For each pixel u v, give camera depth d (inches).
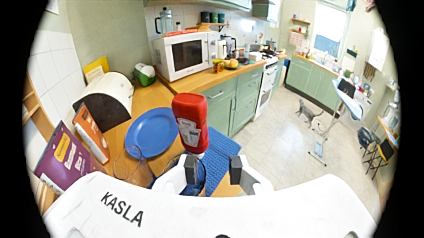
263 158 51.47
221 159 12.35
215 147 13.58
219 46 36.32
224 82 34.52
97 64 21.17
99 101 12.90
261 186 2.44
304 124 67.03
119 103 15.48
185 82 28.32
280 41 107.74
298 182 39.46
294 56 86.38
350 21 35.11
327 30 62.42
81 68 18.37
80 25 13.19
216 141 14.26
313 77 78.18
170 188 2.42
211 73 32.54
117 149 12.97
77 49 15.30
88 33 16.23
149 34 30.67
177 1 28.22
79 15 11.59
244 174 3.11
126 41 26.46
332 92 65.99
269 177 43.96
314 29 73.53
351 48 44.87
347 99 26.58
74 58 14.29
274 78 71.88
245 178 3.09
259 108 67.34
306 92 89.12
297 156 49.53
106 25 19.50
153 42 28.81
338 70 62.11
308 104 86.59
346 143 47.83
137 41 29.09
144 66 26.36
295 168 44.84
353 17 30.62
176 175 2.95
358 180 26.59
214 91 33.02
